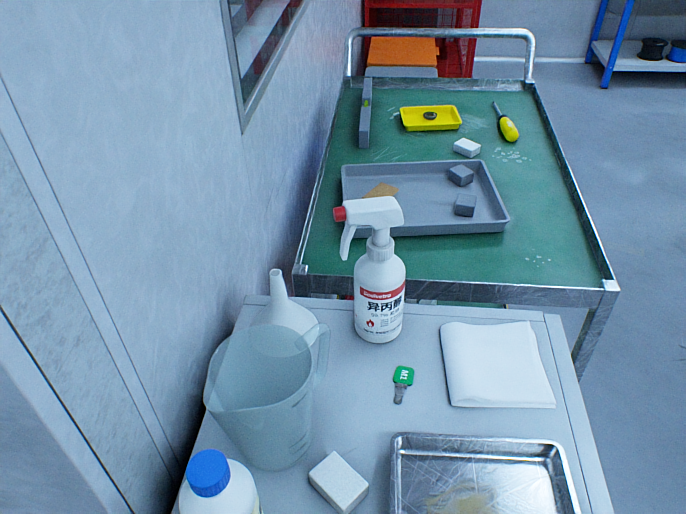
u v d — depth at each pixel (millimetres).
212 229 659
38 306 340
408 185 1101
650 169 2603
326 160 1187
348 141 1250
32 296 334
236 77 715
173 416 567
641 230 2247
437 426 572
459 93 1435
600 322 873
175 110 533
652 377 1687
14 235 316
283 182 1059
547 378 615
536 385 602
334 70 1769
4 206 307
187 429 609
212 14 623
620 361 1737
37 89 329
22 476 412
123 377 455
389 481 527
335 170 1154
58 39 347
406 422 576
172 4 514
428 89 1458
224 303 721
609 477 1446
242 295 807
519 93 1426
